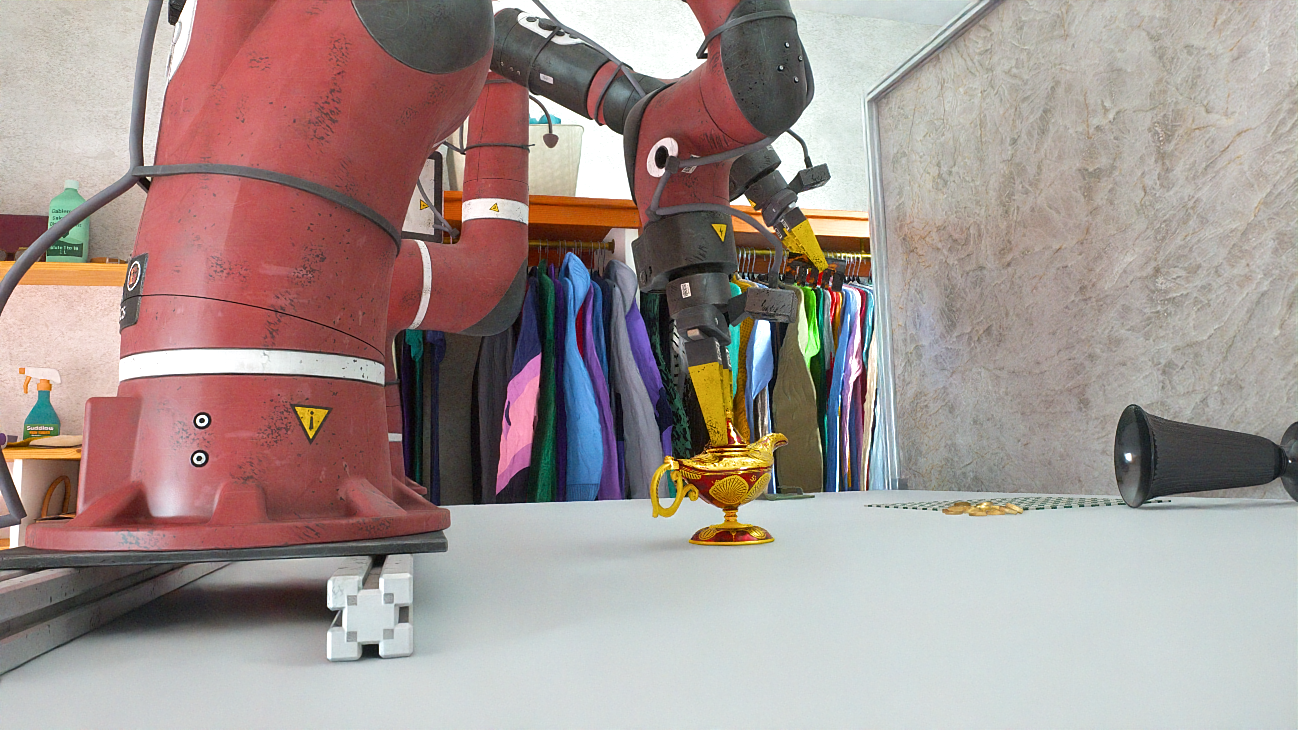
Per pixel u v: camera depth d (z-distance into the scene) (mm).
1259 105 1177
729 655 307
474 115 1398
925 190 1971
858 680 266
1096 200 1470
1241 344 1205
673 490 2118
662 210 770
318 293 439
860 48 3066
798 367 2213
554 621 387
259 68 444
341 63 448
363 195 456
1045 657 288
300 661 313
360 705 251
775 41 682
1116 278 1427
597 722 229
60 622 344
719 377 751
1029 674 266
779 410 2214
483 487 2063
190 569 551
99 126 2432
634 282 2155
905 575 509
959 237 1846
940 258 1913
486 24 538
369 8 461
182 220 428
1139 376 1380
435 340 2030
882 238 2133
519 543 814
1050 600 402
